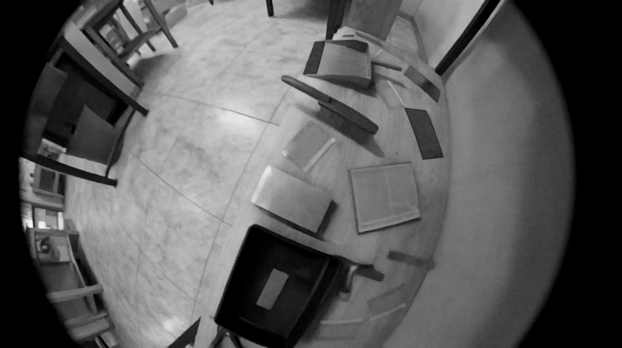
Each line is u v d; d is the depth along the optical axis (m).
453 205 0.337
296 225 0.354
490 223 0.176
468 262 0.199
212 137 0.611
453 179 0.369
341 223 0.353
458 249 0.253
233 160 0.587
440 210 0.349
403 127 0.405
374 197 0.354
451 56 0.342
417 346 0.169
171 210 0.546
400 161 0.382
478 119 0.270
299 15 0.845
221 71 0.701
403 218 0.346
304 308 0.302
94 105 0.401
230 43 0.768
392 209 0.346
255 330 0.273
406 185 0.358
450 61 0.368
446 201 0.376
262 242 0.343
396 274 0.319
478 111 0.268
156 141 0.621
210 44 0.786
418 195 0.362
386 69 0.460
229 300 0.298
